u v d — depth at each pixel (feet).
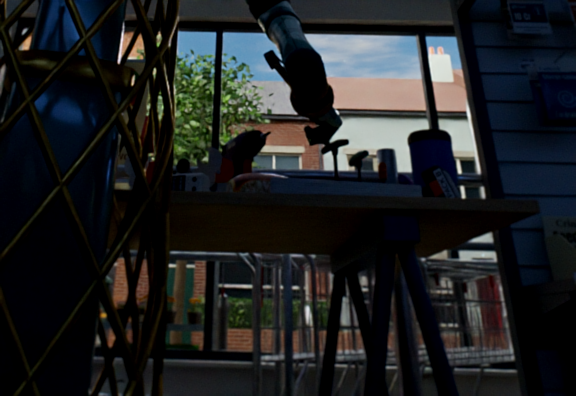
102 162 1.958
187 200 2.707
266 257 10.421
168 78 2.295
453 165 3.580
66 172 1.748
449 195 3.032
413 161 3.649
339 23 14.562
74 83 2.032
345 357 9.067
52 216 1.815
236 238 3.626
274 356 9.280
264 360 8.148
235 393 10.590
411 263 2.697
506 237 4.208
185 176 3.156
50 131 1.931
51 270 1.748
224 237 3.602
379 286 2.659
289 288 8.148
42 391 1.608
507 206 2.683
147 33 2.085
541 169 4.502
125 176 4.742
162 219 2.049
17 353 1.496
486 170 4.450
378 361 2.508
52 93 1.990
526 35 4.891
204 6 14.555
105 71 2.073
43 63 2.008
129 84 2.126
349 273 4.022
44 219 1.804
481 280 9.119
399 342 4.129
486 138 4.564
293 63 2.696
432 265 9.194
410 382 3.993
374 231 2.852
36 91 1.827
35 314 1.683
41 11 2.195
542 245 4.234
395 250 2.745
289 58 2.729
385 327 2.573
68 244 1.797
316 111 2.822
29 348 1.641
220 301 19.476
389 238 2.665
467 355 8.709
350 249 3.445
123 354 1.615
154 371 1.854
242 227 3.250
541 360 3.885
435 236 3.348
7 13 14.502
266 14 3.212
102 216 1.892
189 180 3.138
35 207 1.811
